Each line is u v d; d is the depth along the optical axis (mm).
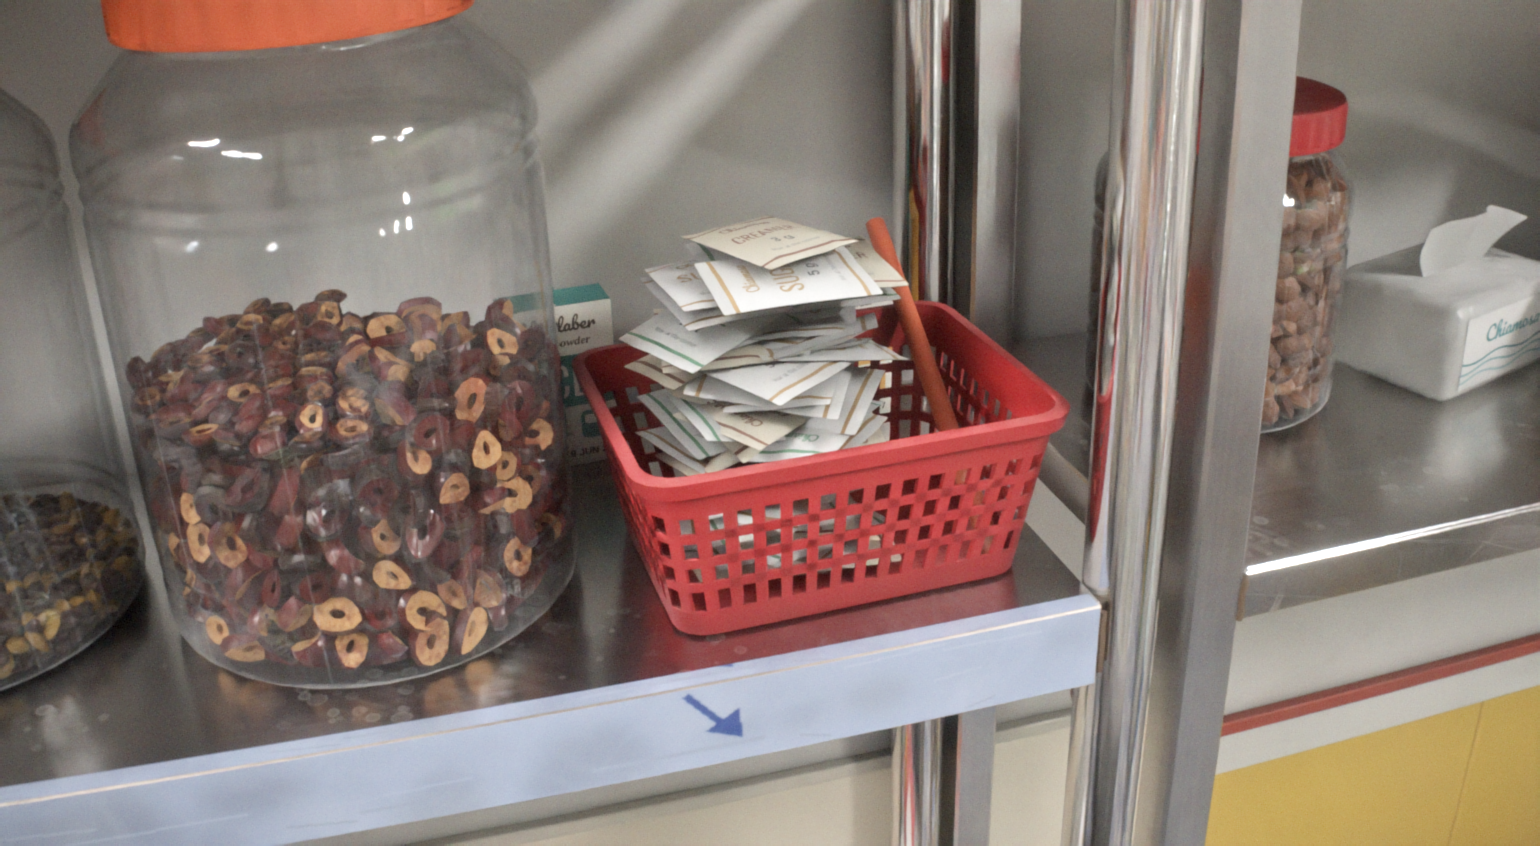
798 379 658
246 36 533
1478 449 805
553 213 862
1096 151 952
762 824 1076
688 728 637
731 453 687
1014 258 914
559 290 809
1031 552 726
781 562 653
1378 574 729
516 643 662
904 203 878
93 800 566
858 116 895
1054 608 678
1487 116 1037
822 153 897
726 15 847
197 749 589
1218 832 1232
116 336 588
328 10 537
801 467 623
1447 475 778
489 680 635
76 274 642
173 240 802
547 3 815
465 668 644
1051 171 948
